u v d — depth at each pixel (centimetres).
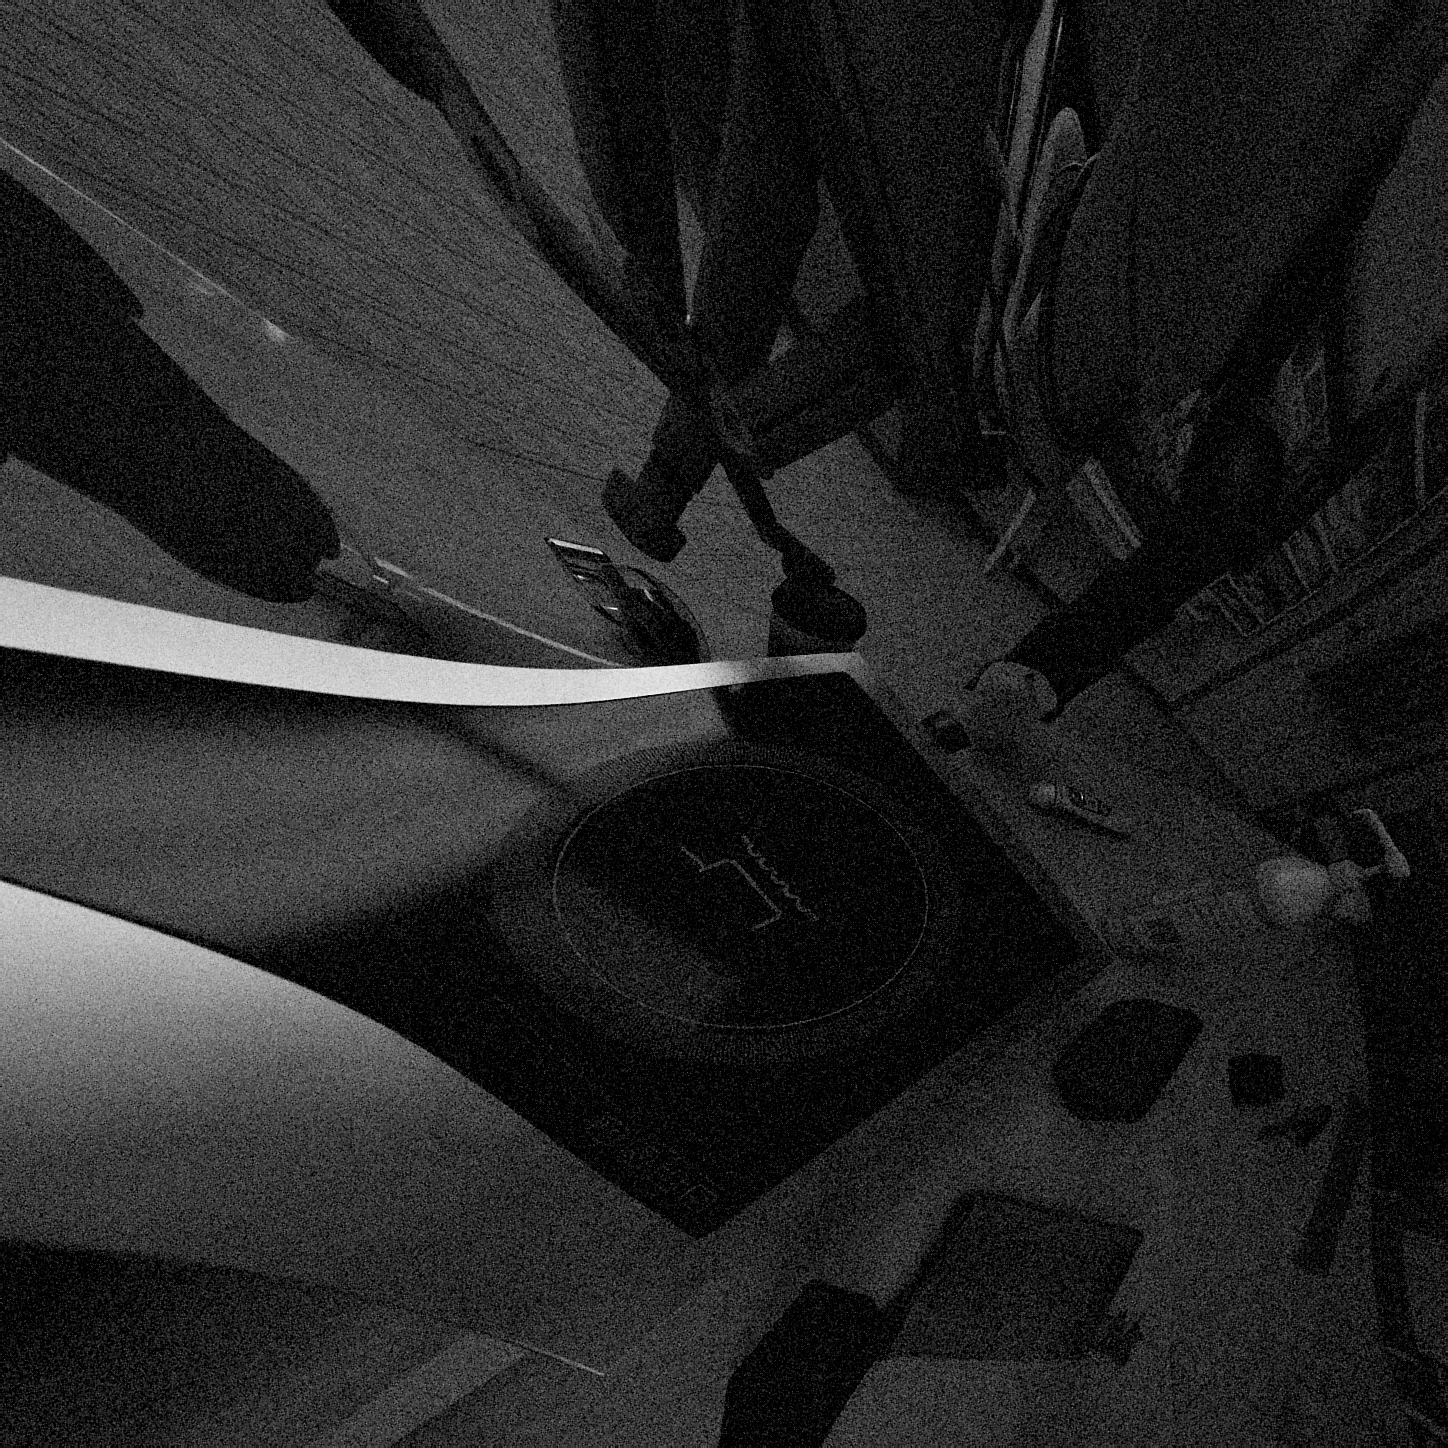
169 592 18.3
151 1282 15.0
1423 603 142.4
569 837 15.6
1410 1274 189.0
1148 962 52.3
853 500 136.0
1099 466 129.5
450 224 90.4
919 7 12.2
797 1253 25.5
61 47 72.8
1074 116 23.6
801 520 120.8
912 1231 30.3
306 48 87.2
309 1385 15.9
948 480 160.9
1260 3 13.3
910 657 135.6
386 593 21.1
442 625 21.7
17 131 68.2
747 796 20.4
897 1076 22.1
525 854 14.5
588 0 12.5
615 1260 13.5
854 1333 21.7
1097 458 28.1
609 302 15.2
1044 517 159.0
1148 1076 36.3
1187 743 236.6
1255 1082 54.4
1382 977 263.0
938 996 24.4
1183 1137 49.8
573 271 15.1
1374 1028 105.6
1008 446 33.7
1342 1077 81.9
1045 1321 33.1
